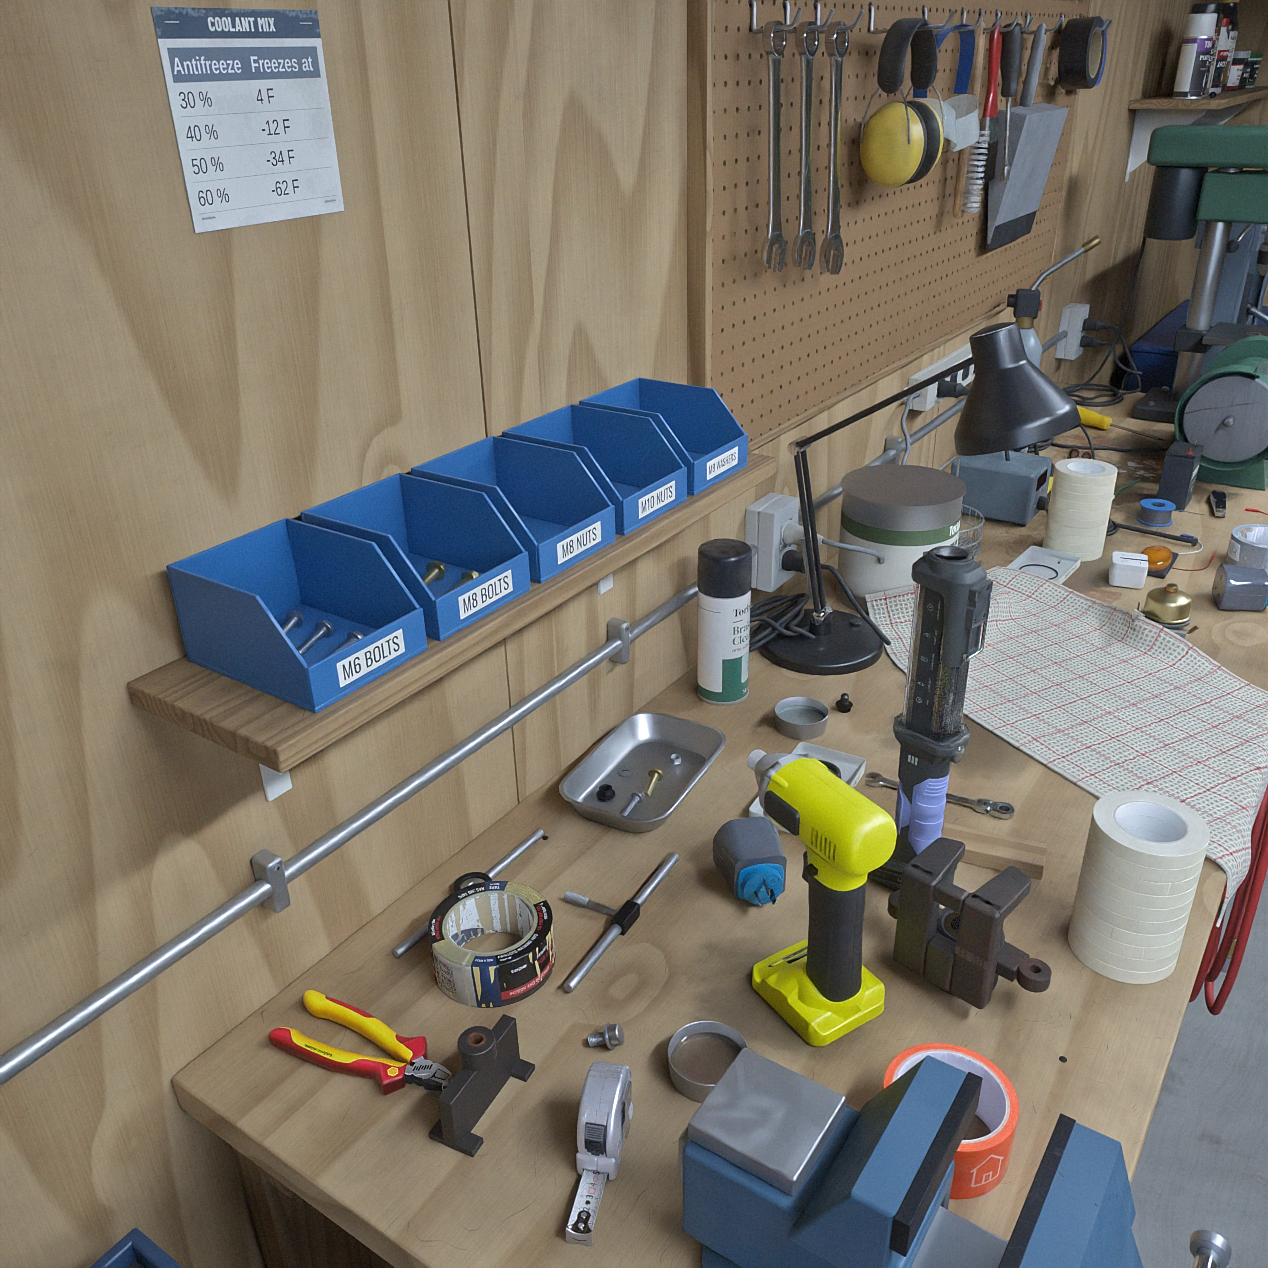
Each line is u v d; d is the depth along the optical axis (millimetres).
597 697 1293
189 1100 883
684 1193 709
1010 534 1841
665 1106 853
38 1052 759
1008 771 1237
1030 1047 895
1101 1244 581
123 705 774
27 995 767
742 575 1303
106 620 747
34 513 688
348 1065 879
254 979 944
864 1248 606
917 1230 600
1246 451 1929
